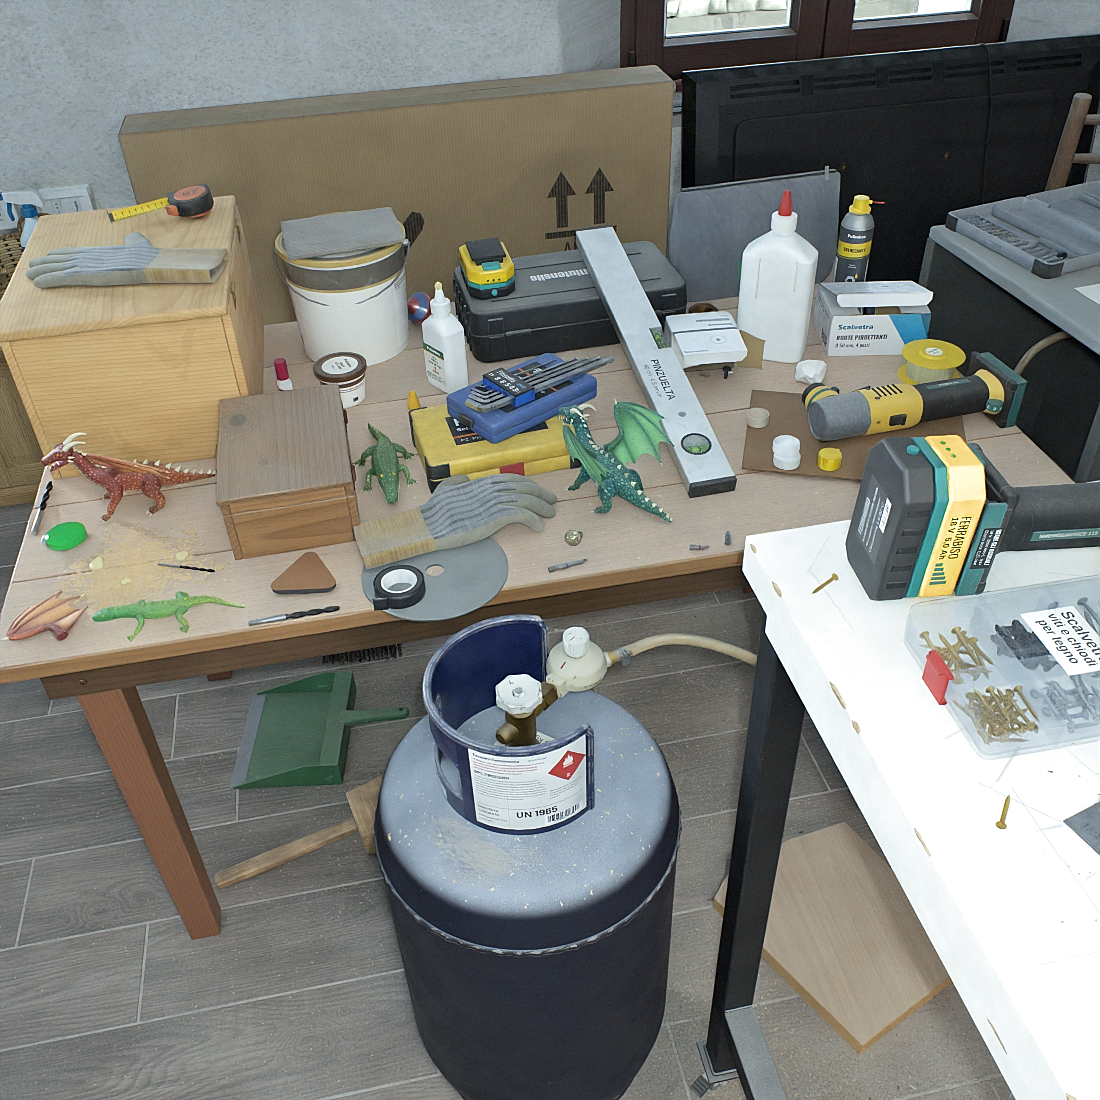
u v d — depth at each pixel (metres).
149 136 2.375
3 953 1.694
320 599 1.256
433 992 1.241
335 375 1.562
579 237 1.726
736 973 1.288
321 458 1.322
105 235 1.565
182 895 1.617
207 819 1.887
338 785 1.937
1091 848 0.664
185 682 2.157
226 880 1.765
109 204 2.619
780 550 0.905
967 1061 1.508
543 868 1.095
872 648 0.809
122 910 1.749
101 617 1.209
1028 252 1.557
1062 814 0.685
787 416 1.524
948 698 0.767
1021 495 0.830
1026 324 1.840
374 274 1.605
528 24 2.557
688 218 1.752
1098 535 0.836
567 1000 1.178
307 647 1.326
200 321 1.376
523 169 2.590
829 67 2.746
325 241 1.600
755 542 0.915
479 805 1.095
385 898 1.750
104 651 1.200
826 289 1.701
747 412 1.506
